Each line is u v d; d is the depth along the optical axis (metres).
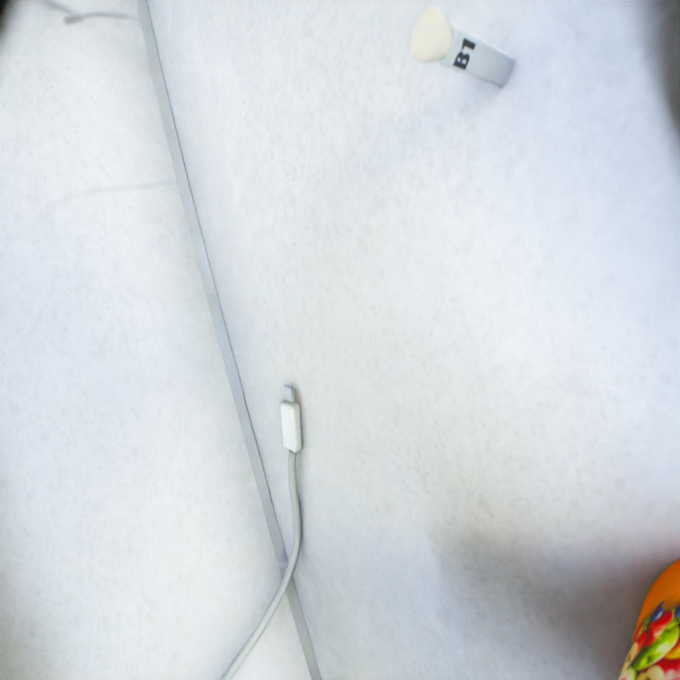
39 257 0.204
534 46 0.119
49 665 0.182
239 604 0.255
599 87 0.110
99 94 0.234
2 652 0.169
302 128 0.189
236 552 0.258
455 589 0.185
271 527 0.276
